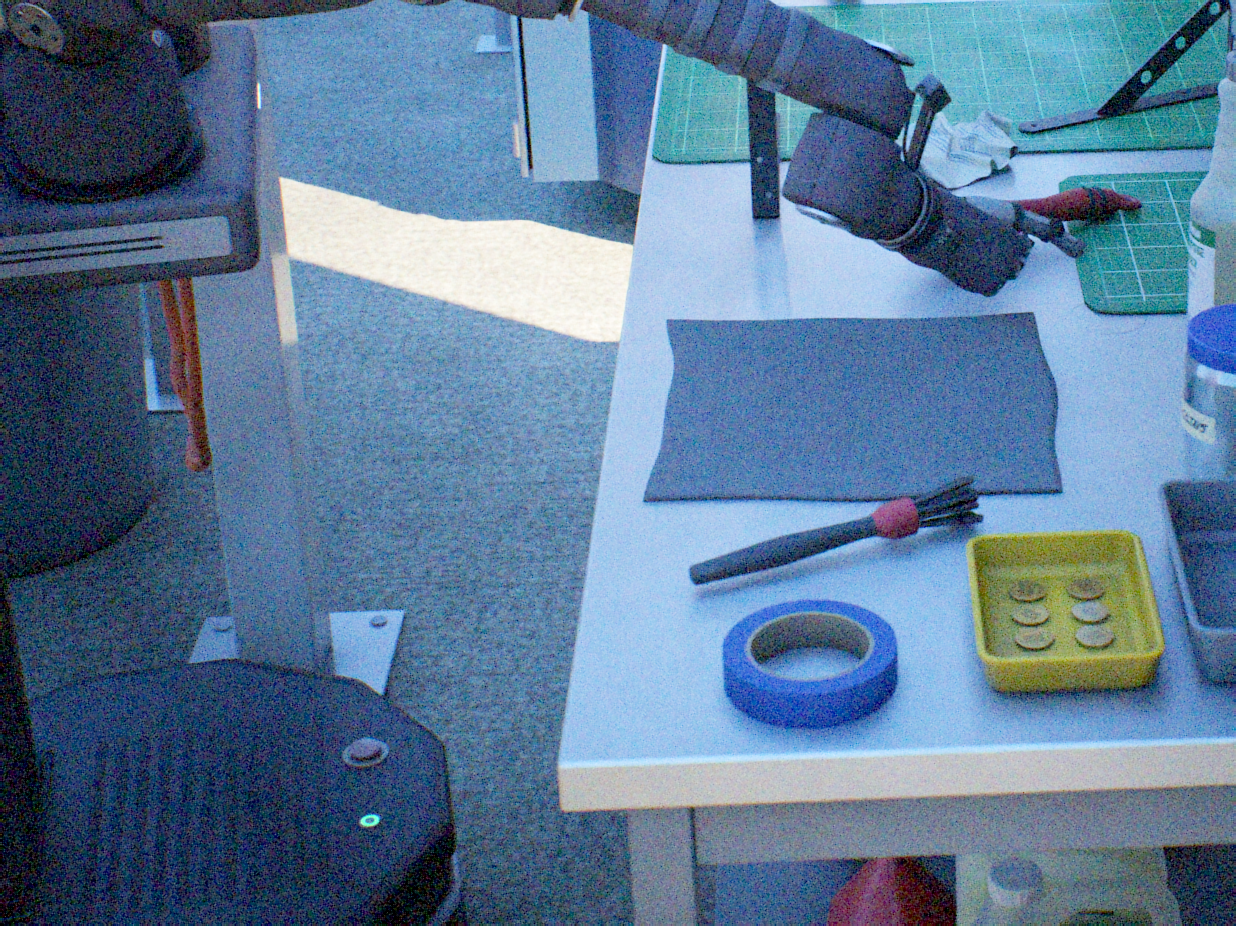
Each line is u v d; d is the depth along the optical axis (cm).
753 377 212.4
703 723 168.2
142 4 208.6
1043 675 169.8
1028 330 219.5
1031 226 218.7
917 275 230.7
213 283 313.6
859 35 287.7
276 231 316.2
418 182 491.3
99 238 222.3
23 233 220.8
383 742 280.3
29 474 357.0
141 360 373.9
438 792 272.3
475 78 542.3
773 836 170.0
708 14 199.1
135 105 220.3
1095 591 181.2
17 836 256.4
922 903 256.6
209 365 317.5
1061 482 195.7
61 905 255.7
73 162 220.2
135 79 220.8
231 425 320.5
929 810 169.8
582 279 450.6
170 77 224.0
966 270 214.4
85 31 213.5
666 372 214.0
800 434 203.4
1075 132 260.5
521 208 479.4
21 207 220.9
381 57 554.8
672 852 169.4
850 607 175.9
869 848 170.6
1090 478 197.0
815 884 266.5
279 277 317.1
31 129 219.0
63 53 214.8
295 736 281.2
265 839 265.0
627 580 184.3
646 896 170.6
